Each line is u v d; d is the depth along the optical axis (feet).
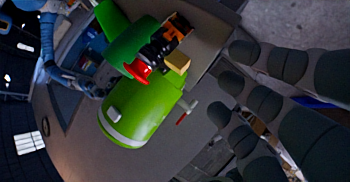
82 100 2.362
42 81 2.764
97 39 6.911
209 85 2.196
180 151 2.009
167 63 0.683
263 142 0.173
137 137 0.844
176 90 0.927
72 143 2.166
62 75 0.970
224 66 0.986
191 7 0.261
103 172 1.980
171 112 2.160
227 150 12.583
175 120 2.128
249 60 0.231
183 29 0.339
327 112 0.873
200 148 1.990
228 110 0.296
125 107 0.779
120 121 0.765
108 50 0.406
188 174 12.358
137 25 0.434
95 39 6.732
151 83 0.817
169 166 1.959
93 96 1.084
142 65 0.325
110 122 0.756
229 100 2.112
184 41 0.487
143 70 0.331
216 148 12.792
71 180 1.909
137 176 1.942
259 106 0.208
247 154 0.179
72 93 6.603
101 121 0.768
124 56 0.425
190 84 1.277
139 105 0.798
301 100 1.933
